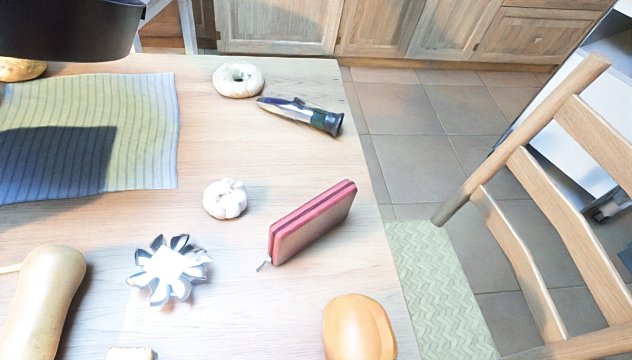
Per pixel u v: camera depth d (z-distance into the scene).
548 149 1.415
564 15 1.850
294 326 0.405
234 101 0.616
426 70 2.090
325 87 0.668
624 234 1.530
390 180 1.552
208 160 0.532
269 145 0.565
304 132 0.591
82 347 0.367
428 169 1.618
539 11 1.813
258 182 0.519
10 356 0.317
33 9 0.272
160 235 0.422
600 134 0.538
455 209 0.827
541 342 1.206
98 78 0.608
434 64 2.080
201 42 1.925
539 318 0.627
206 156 0.536
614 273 0.518
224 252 0.448
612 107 1.191
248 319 0.404
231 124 0.582
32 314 0.336
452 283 0.801
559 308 1.288
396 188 1.529
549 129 1.385
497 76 2.145
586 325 1.263
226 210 0.460
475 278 1.319
